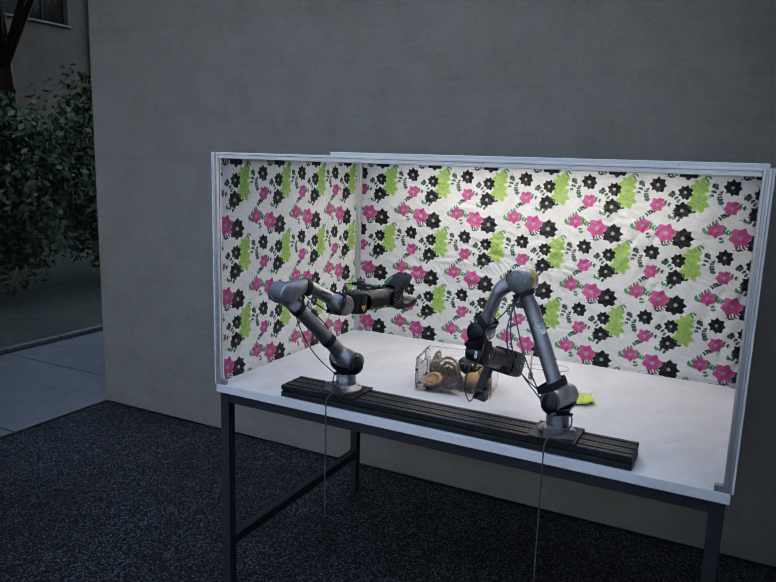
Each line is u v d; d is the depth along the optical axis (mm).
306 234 2927
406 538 3080
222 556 2900
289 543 3012
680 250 2672
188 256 4126
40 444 3940
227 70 3797
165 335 4309
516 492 3403
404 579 2779
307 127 3624
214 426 4239
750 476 2912
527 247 2942
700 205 2617
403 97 3357
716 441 2129
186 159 4021
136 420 4333
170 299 4244
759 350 2824
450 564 2892
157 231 4208
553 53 3012
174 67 3959
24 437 4028
